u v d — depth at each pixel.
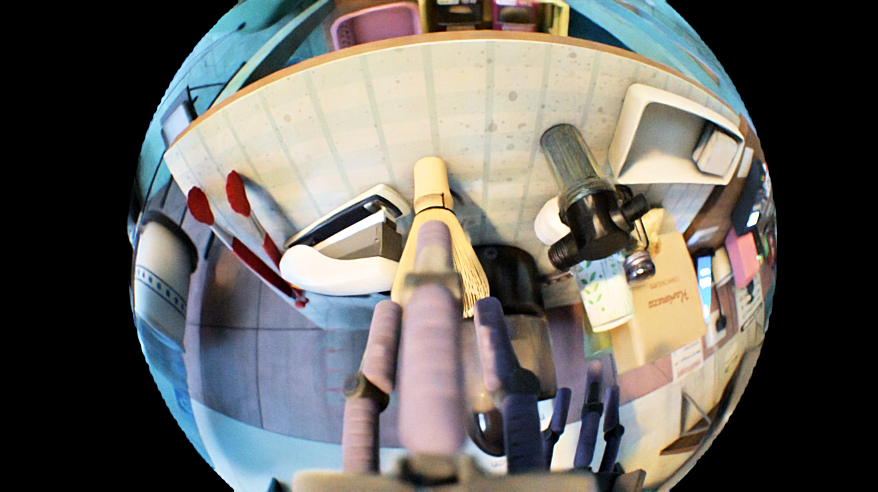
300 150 0.206
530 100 0.193
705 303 0.466
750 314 0.505
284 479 0.411
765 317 0.444
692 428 0.386
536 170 0.257
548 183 0.273
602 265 0.315
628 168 0.238
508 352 0.125
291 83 0.154
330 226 0.279
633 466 0.400
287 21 0.589
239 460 0.406
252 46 0.614
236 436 0.450
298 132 0.191
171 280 0.429
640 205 0.156
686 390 0.465
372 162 0.230
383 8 0.433
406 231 0.316
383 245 0.236
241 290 0.649
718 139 0.174
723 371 0.455
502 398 0.114
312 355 0.576
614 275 0.308
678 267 0.357
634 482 0.104
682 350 0.522
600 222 0.168
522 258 0.353
